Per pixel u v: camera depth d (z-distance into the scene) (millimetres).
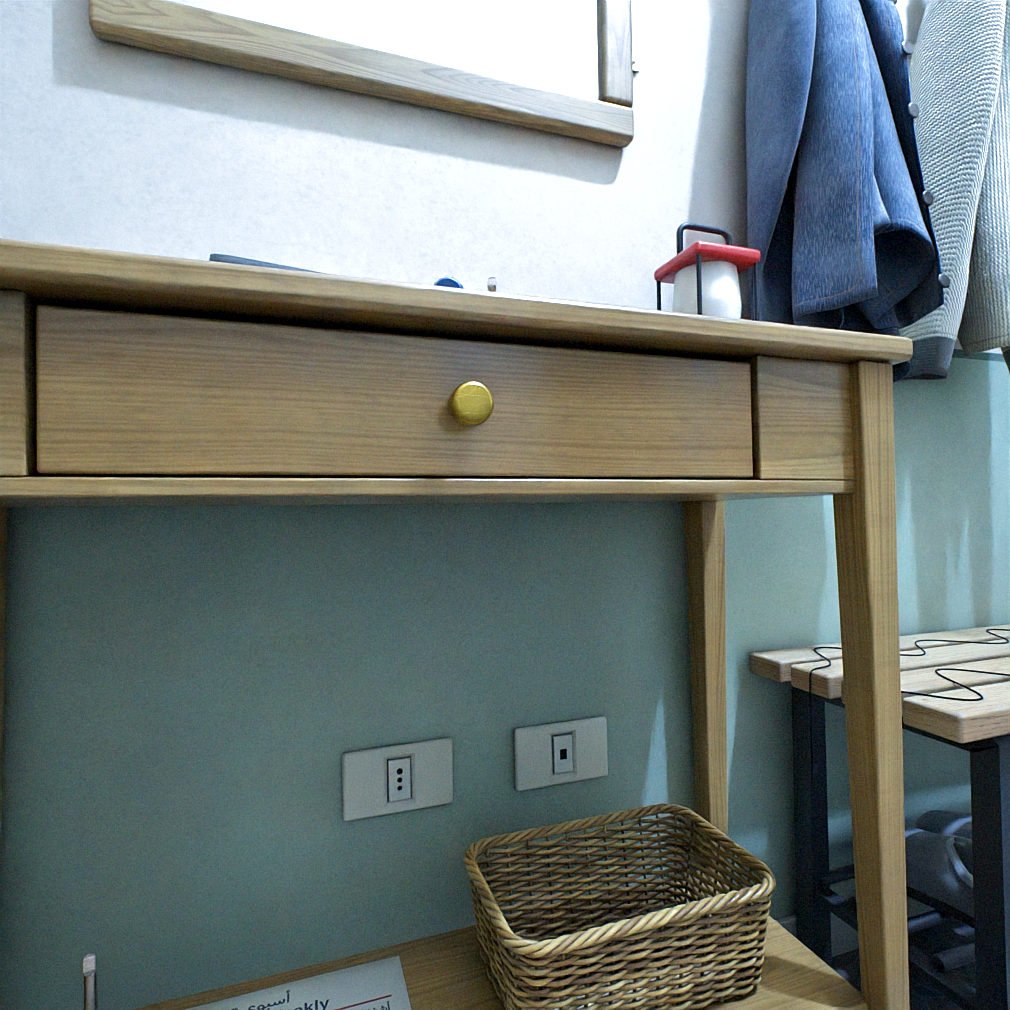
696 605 771
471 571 709
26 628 567
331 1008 555
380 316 401
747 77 812
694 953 534
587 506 759
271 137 647
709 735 759
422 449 422
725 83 842
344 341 406
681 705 798
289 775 640
